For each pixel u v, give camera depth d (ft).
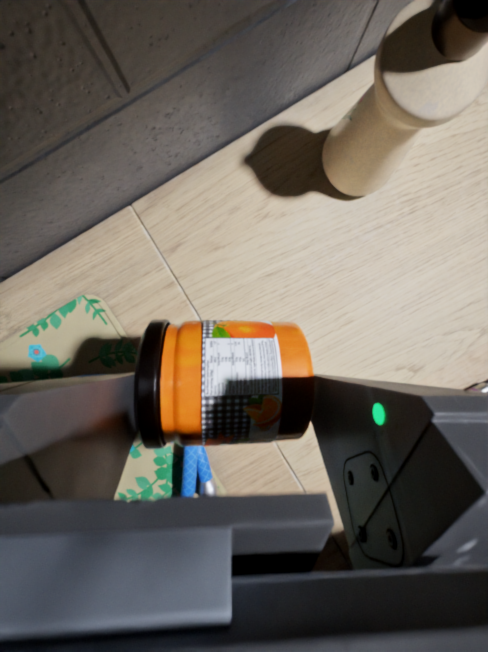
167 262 0.955
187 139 0.803
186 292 0.965
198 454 0.955
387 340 0.999
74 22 0.421
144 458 1.003
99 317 0.954
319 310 0.983
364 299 0.983
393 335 0.998
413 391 0.221
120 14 0.442
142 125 0.668
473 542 0.186
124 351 0.966
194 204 0.939
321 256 0.966
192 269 0.958
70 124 0.566
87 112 0.562
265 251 0.959
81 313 0.951
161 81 0.588
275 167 0.935
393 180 0.949
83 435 0.251
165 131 0.727
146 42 0.501
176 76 0.597
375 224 0.961
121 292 0.959
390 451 0.229
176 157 0.852
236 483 1.033
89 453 0.263
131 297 0.961
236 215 0.946
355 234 0.962
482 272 0.986
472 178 0.955
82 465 0.251
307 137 0.929
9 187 0.626
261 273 0.966
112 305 0.962
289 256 0.963
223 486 1.033
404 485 0.213
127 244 0.945
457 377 1.018
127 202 0.931
